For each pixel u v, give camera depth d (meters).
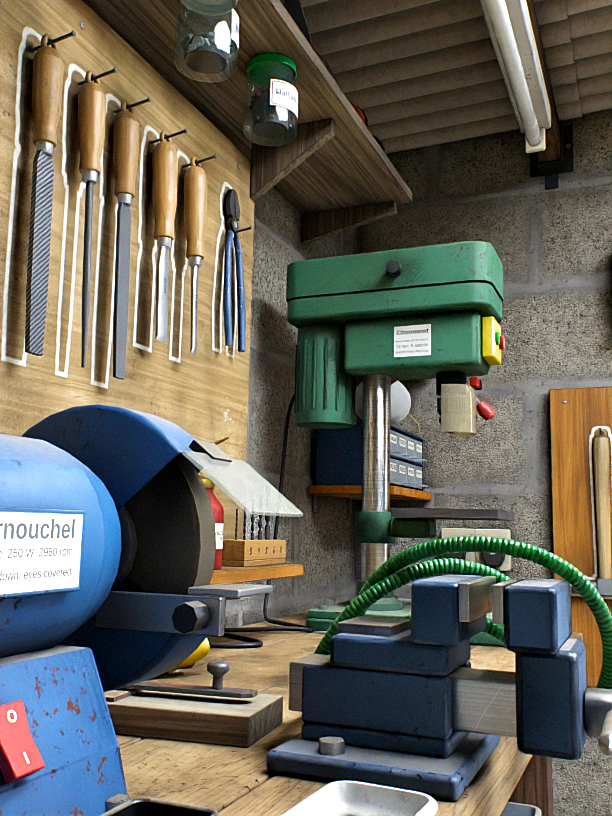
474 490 1.790
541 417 1.759
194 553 0.464
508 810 1.157
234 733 0.593
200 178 1.085
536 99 1.446
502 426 1.787
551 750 0.501
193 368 1.117
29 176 0.830
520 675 0.515
